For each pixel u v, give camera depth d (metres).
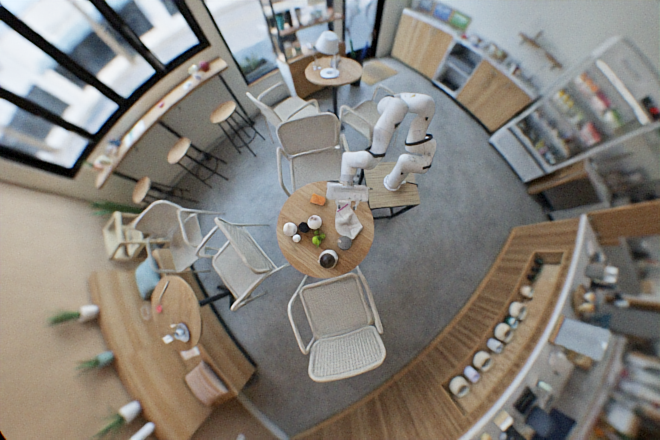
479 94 1.632
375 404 1.004
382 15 1.557
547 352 0.475
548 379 0.419
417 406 0.777
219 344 1.065
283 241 0.826
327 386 1.197
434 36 1.518
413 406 0.797
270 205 1.639
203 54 0.895
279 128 0.963
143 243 1.031
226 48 1.000
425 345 1.303
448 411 0.608
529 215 1.644
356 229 0.836
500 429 0.366
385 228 1.594
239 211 1.621
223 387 0.780
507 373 0.554
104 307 0.540
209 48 0.888
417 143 0.613
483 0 0.864
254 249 1.034
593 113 0.674
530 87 1.103
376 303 1.422
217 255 1.075
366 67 2.232
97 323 0.469
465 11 1.115
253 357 1.252
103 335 0.457
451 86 2.018
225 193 1.671
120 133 0.776
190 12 0.560
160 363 0.675
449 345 1.111
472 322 1.129
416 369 1.128
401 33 1.814
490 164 1.817
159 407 0.439
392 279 1.477
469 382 0.777
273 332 1.334
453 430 0.475
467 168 1.784
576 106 0.804
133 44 0.457
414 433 0.593
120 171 0.963
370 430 0.771
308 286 1.043
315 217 0.788
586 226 0.677
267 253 1.523
